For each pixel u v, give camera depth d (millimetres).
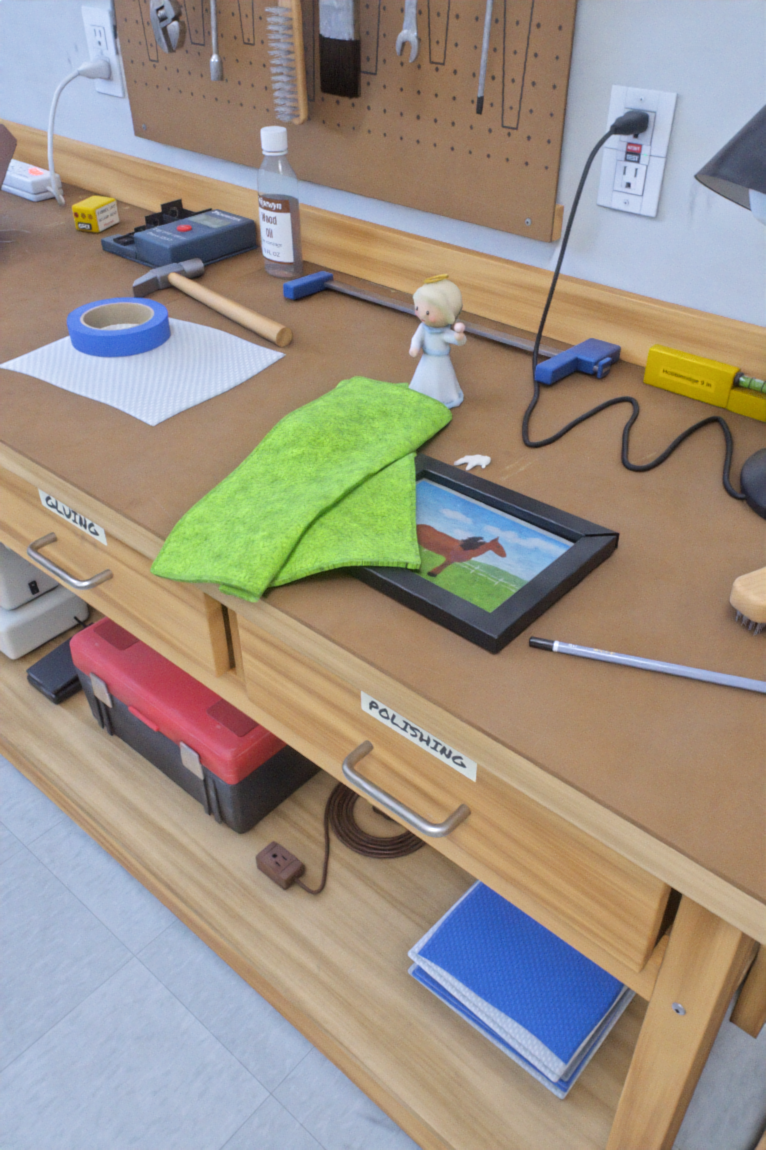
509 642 669
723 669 645
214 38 1160
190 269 1227
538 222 1042
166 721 1390
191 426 925
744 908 519
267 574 701
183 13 1254
